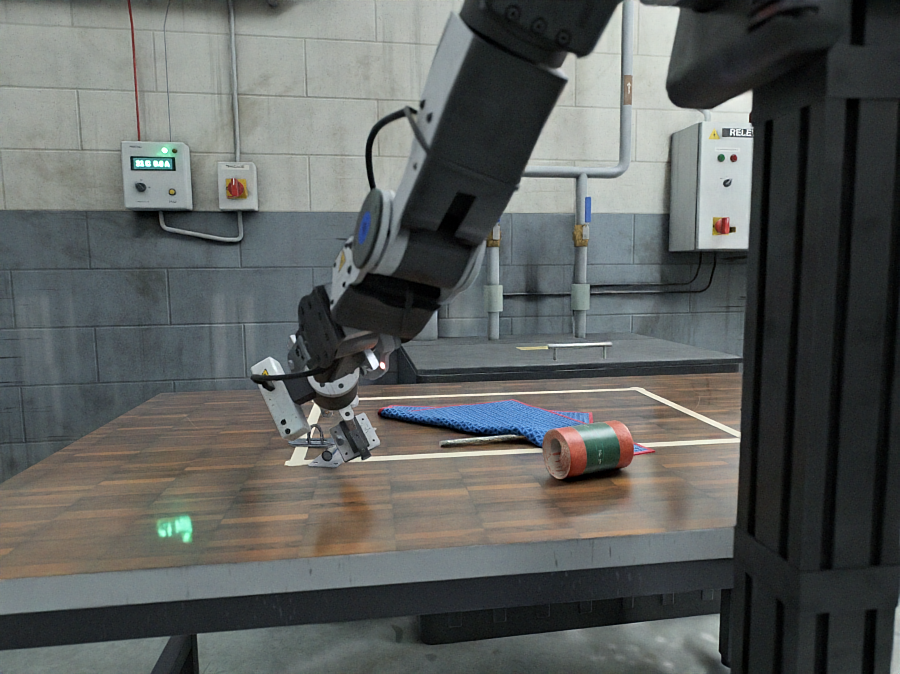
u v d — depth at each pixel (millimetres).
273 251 2091
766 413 350
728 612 1409
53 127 1942
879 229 308
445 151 340
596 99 2222
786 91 324
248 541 540
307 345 524
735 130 2105
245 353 2111
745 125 2110
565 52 330
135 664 1462
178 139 2005
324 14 2039
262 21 2010
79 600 486
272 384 613
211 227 2050
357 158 2105
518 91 330
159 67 1974
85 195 1977
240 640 1553
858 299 310
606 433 698
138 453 812
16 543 541
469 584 541
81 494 661
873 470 322
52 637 496
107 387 2049
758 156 352
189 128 2007
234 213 2058
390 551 518
